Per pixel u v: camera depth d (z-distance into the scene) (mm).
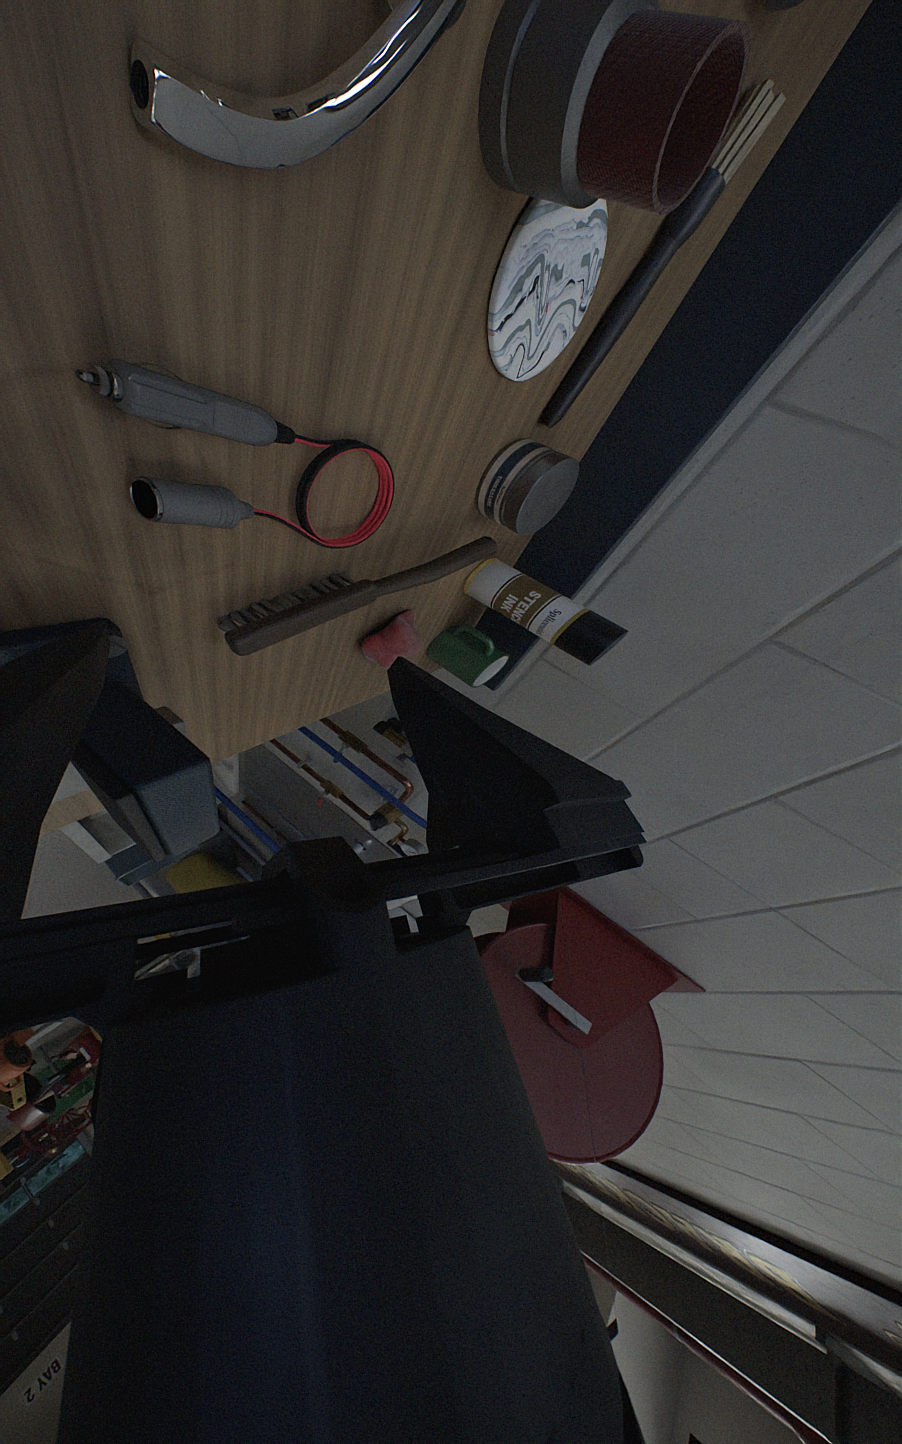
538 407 346
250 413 190
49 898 2194
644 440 428
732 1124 1111
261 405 206
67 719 82
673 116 147
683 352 378
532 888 105
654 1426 3221
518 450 354
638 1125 708
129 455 187
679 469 426
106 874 2414
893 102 265
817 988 703
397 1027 51
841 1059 760
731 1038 913
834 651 447
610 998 829
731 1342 1706
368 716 1057
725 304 349
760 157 290
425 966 58
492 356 270
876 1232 995
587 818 97
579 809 98
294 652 397
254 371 193
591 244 246
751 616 473
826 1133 901
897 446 350
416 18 125
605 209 235
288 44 130
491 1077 55
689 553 474
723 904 723
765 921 691
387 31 126
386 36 127
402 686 135
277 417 216
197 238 149
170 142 130
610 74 149
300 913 65
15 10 101
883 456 356
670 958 885
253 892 75
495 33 156
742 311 345
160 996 76
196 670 327
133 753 192
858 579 407
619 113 153
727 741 566
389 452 282
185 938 74
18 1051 3495
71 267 136
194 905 69
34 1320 8376
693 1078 1099
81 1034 4534
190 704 356
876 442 355
